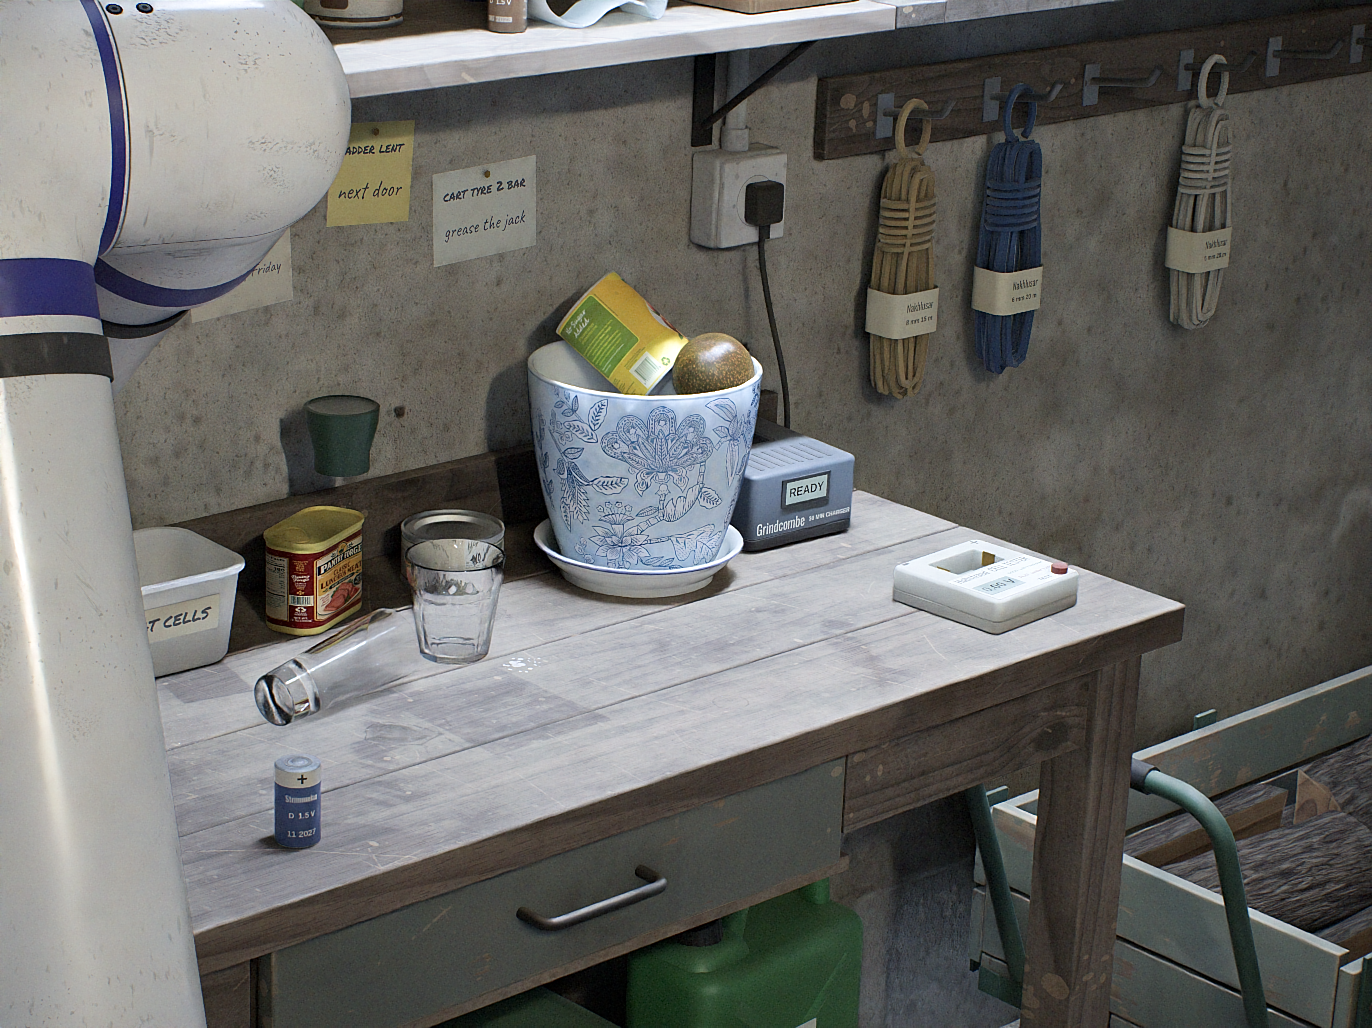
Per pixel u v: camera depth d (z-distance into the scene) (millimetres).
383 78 2392
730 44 2635
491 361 2881
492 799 2321
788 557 2865
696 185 2988
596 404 2662
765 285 3009
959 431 3371
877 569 2843
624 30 2588
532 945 2364
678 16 2665
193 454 2675
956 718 2664
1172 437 3640
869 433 3271
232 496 2716
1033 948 2899
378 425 2808
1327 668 4002
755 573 2820
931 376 3315
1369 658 4065
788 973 2994
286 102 1508
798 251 3124
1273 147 3627
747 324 3101
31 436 1434
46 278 1451
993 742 2709
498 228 2841
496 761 2389
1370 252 3821
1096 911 2867
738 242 2996
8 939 1413
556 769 2379
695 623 2692
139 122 1474
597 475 2689
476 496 2882
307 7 2547
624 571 2712
